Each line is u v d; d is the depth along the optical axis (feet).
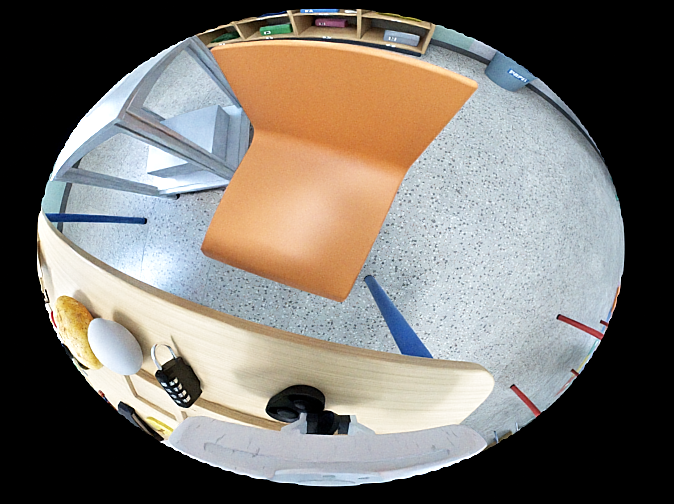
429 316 2.882
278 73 0.743
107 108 0.605
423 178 2.750
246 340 0.564
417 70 0.543
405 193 2.777
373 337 2.938
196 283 2.998
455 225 2.776
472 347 2.890
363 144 1.248
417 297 2.870
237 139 2.332
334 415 0.466
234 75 0.781
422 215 2.788
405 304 2.884
